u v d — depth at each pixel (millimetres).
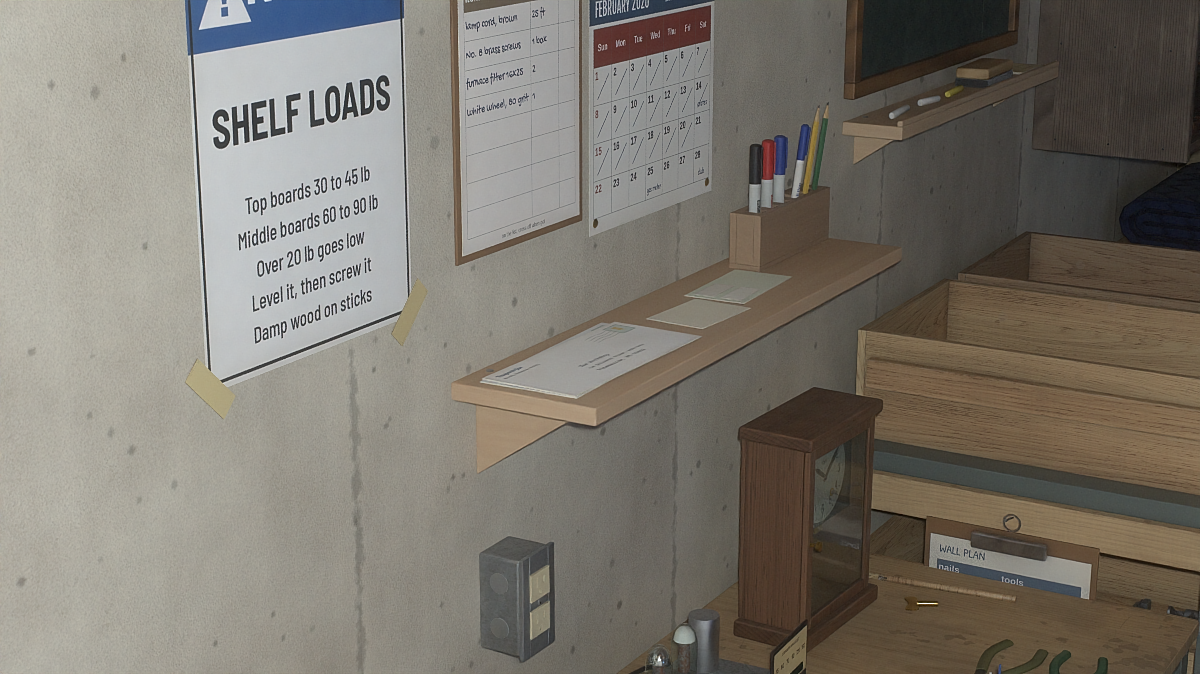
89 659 1490
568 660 2151
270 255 1609
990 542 2533
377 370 1764
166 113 1481
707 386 2360
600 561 2184
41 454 1417
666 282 2229
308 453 1693
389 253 1753
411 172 1768
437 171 1803
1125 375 2471
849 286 2281
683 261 2259
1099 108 3247
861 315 2759
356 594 1784
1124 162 3850
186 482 1559
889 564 2556
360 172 1700
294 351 1654
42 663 1447
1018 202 3305
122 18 1427
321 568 1732
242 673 1655
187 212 1517
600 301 2103
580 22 1978
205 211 1533
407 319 1790
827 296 2228
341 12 1646
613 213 2098
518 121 1901
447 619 1924
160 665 1562
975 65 2915
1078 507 2489
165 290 1507
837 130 2595
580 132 2008
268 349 1624
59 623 1457
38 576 1432
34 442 1410
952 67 2939
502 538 1994
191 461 1561
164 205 1493
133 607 1525
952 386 2577
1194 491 2461
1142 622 2381
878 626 2369
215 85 1523
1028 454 2562
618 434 2180
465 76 1811
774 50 2393
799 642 2094
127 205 1459
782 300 2163
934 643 2323
